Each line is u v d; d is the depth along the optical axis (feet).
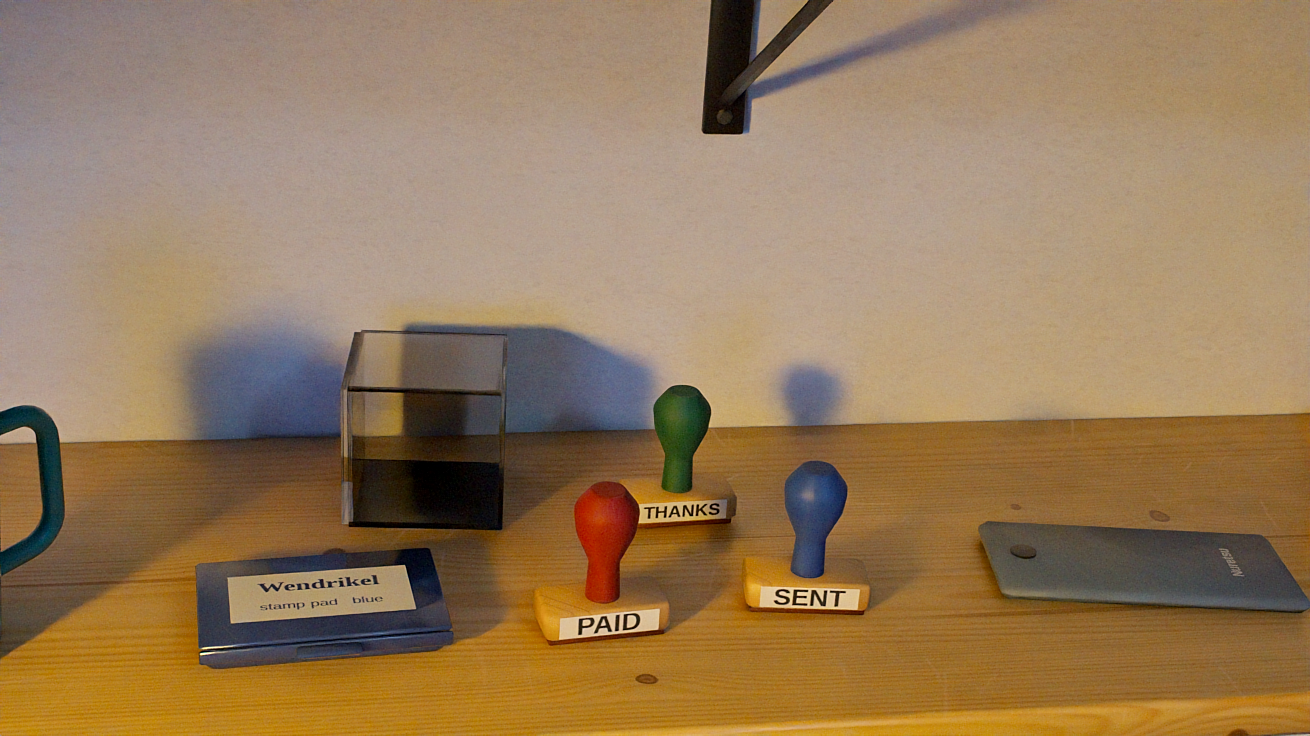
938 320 3.342
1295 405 3.565
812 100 3.120
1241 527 3.077
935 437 3.349
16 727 2.332
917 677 2.573
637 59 3.034
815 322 3.298
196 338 3.095
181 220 3.006
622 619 2.600
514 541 2.878
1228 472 3.281
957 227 3.271
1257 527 3.081
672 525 2.955
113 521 2.861
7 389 3.071
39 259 2.989
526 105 3.032
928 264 3.291
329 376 3.168
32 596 2.635
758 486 3.114
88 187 2.955
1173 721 2.561
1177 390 3.501
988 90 3.172
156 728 2.348
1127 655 2.663
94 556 2.755
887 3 3.073
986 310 3.352
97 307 3.041
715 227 3.185
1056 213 3.295
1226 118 3.279
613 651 2.589
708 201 3.162
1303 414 3.555
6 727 2.331
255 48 2.911
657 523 2.947
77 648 2.514
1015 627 2.720
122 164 2.949
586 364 3.249
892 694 2.527
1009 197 3.265
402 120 3.004
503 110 3.028
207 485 2.995
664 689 2.505
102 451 3.090
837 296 3.284
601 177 3.108
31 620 2.574
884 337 3.336
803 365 3.330
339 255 3.080
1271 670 2.648
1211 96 3.255
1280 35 3.230
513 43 2.984
